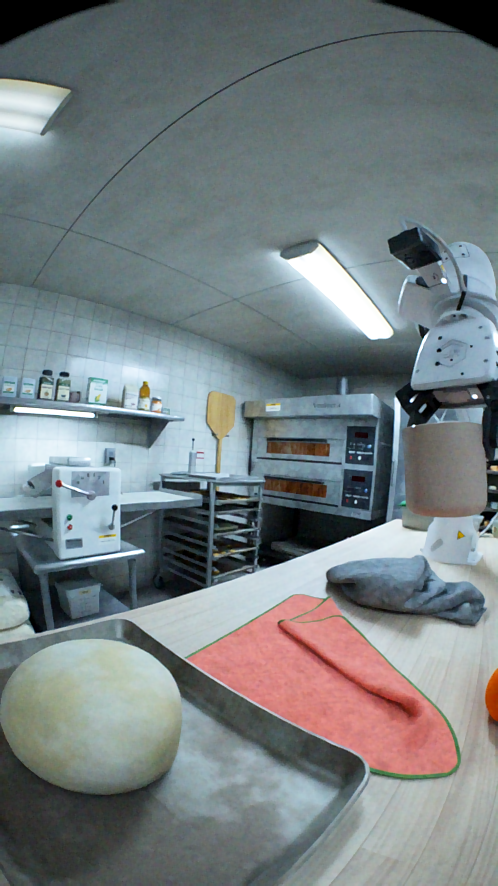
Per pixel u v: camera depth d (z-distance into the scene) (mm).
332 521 3872
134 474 2427
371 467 2531
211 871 91
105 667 179
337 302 1745
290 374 3818
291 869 83
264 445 3235
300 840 115
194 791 157
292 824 131
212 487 2106
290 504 3067
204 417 2890
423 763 170
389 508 2632
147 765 142
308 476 2926
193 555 2654
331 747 186
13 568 1757
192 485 2890
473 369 243
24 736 121
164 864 91
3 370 1546
